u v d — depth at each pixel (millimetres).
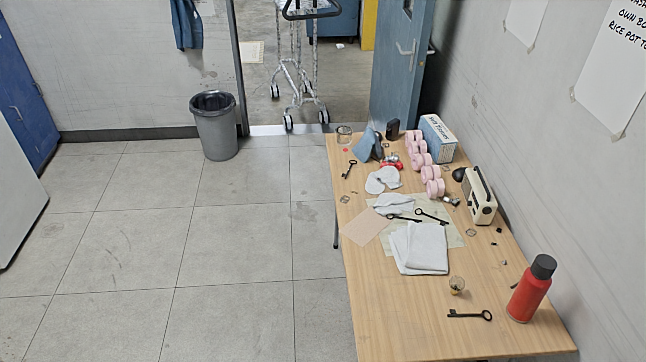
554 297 1262
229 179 2806
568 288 1194
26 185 2379
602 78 1025
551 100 1232
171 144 3115
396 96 2271
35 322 1989
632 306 966
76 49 2682
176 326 1976
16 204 2286
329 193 2702
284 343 1913
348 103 3591
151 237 2405
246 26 4982
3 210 2183
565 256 1201
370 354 1126
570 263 1180
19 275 2198
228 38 2712
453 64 1961
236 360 1851
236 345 1904
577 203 1139
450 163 1772
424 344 1148
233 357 1861
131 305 2062
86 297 2096
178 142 3135
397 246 1397
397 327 1187
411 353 1128
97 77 2812
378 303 1247
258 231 2444
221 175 2838
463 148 1890
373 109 2934
